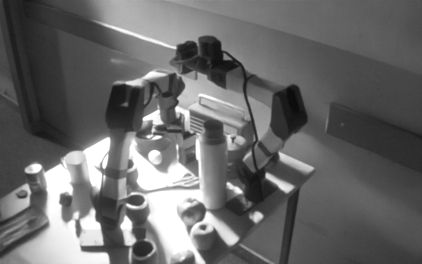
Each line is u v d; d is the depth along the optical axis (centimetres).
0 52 323.7
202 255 128.3
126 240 132.1
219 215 142.1
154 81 134.5
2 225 137.4
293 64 152.3
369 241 161.5
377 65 130.8
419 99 125.6
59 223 139.3
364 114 140.3
